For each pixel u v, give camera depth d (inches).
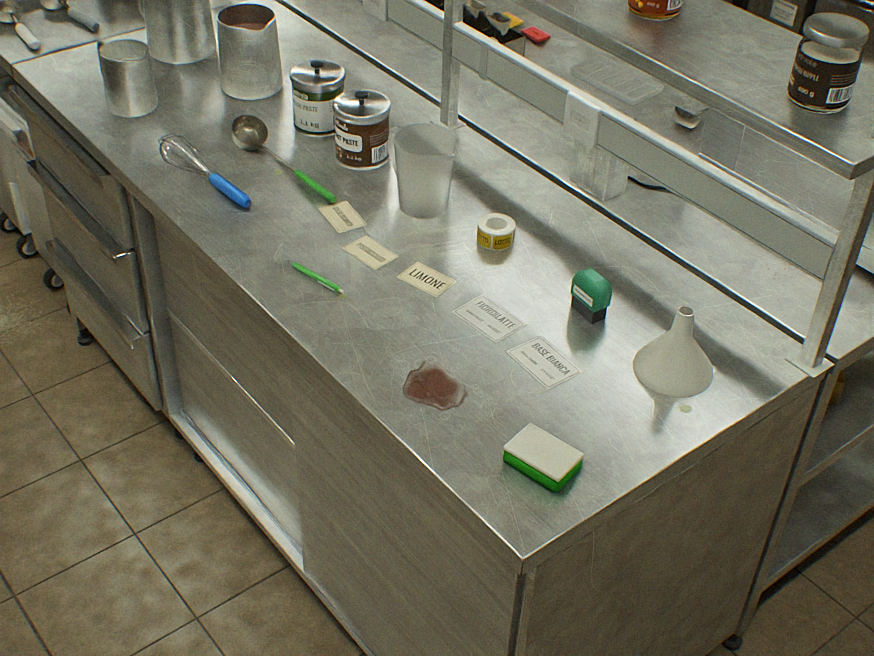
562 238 83.87
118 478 111.34
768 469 77.47
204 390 101.69
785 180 83.58
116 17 110.26
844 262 67.83
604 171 86.23
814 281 80.71
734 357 74.10
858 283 80.68
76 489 110.10
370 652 89.26
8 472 111.52
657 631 80.79
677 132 96.36
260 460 96.77
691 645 87.57
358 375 71.69
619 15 74.37
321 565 91.05
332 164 90.82
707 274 81.08
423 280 79.39
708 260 82.29
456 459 66.35
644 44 71.19
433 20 91.65
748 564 85.81
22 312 130.43
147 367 106.00
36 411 118.15
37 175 106.54
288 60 104.40
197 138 93.29
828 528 97.85
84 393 120.43
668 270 81.21
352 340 74.28
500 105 99.06
